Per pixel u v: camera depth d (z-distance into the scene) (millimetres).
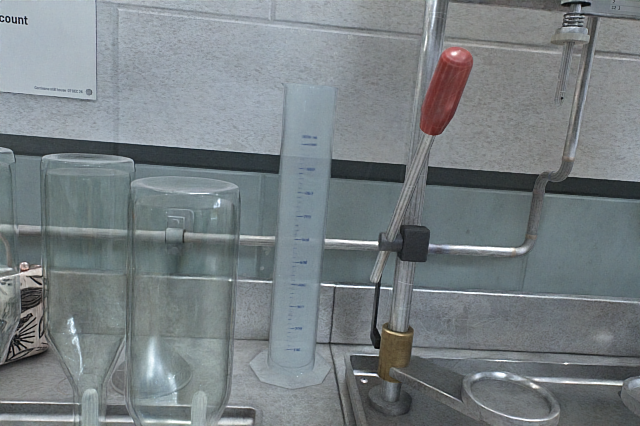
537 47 784
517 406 536
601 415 658
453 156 808
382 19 758
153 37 737
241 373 699
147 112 757
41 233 738
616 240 859
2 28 717
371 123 787
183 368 666
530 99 800
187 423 573
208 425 573
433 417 621
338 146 790
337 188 803
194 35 741
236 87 760
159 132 764
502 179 822
